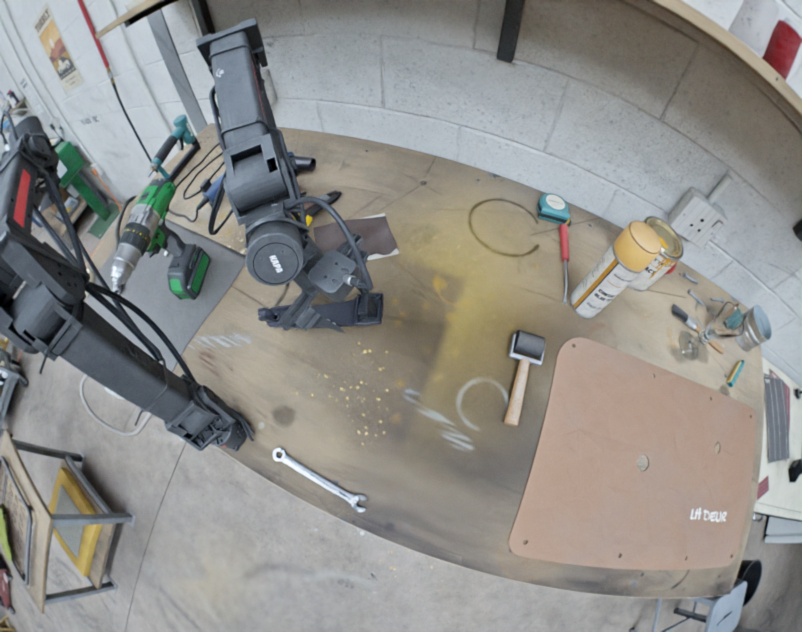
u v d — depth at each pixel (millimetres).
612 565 376
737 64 200
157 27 494
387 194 685
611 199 630
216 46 257
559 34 366
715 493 401
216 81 270
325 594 1041
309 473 452
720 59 218
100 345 224
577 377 516
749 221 422
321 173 719
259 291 586
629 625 874
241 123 289
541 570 389
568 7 310
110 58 601
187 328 553
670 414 480
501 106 561
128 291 591
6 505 499
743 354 528
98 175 1685
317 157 747
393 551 1135
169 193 443
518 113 559
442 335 551
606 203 646
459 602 1031
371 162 733
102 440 1244
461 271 603
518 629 952
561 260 618
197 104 809
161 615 876
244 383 514
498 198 685
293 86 682
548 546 403
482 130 636
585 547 396
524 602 1012
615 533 400
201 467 1246
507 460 467
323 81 647
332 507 437
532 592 1031
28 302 145
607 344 544
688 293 593
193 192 716
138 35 517
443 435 484
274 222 317
